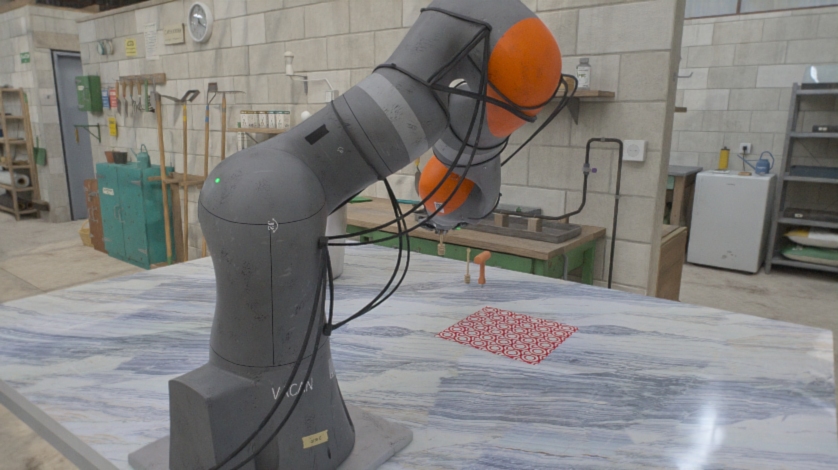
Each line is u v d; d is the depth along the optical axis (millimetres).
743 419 944
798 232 4625
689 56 5293
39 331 1294
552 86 787
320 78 3444
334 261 1691
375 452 814
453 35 777
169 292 1582
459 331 1314
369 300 1529
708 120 5279
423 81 736
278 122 3591
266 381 725
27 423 1047
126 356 1166
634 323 1377
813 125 4498
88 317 1385
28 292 4134
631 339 1278
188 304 1485
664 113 2245
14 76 6753
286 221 666
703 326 1361
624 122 2344
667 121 2281
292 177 689
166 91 4608
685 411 968
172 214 4729
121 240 4915
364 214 2731
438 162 1101
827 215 4517
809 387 1058
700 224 4896
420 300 1533
